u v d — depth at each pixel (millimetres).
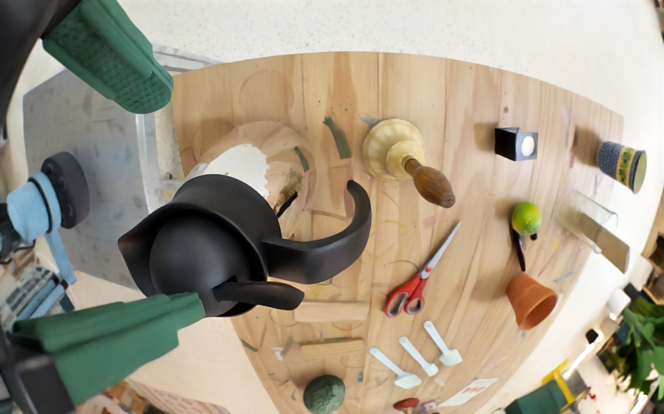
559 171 319
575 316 1851
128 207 352
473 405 751
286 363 499
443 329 462
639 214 1297
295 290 110
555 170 319
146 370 2009
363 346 458
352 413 655
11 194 162
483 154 310
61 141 287
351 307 406
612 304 1756
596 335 1973
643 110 834
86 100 265
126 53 59
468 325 465
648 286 1979
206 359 1749
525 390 2791
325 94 278
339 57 260
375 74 269
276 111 285
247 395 2047
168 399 2385
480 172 321
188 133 290
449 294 417
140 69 70
